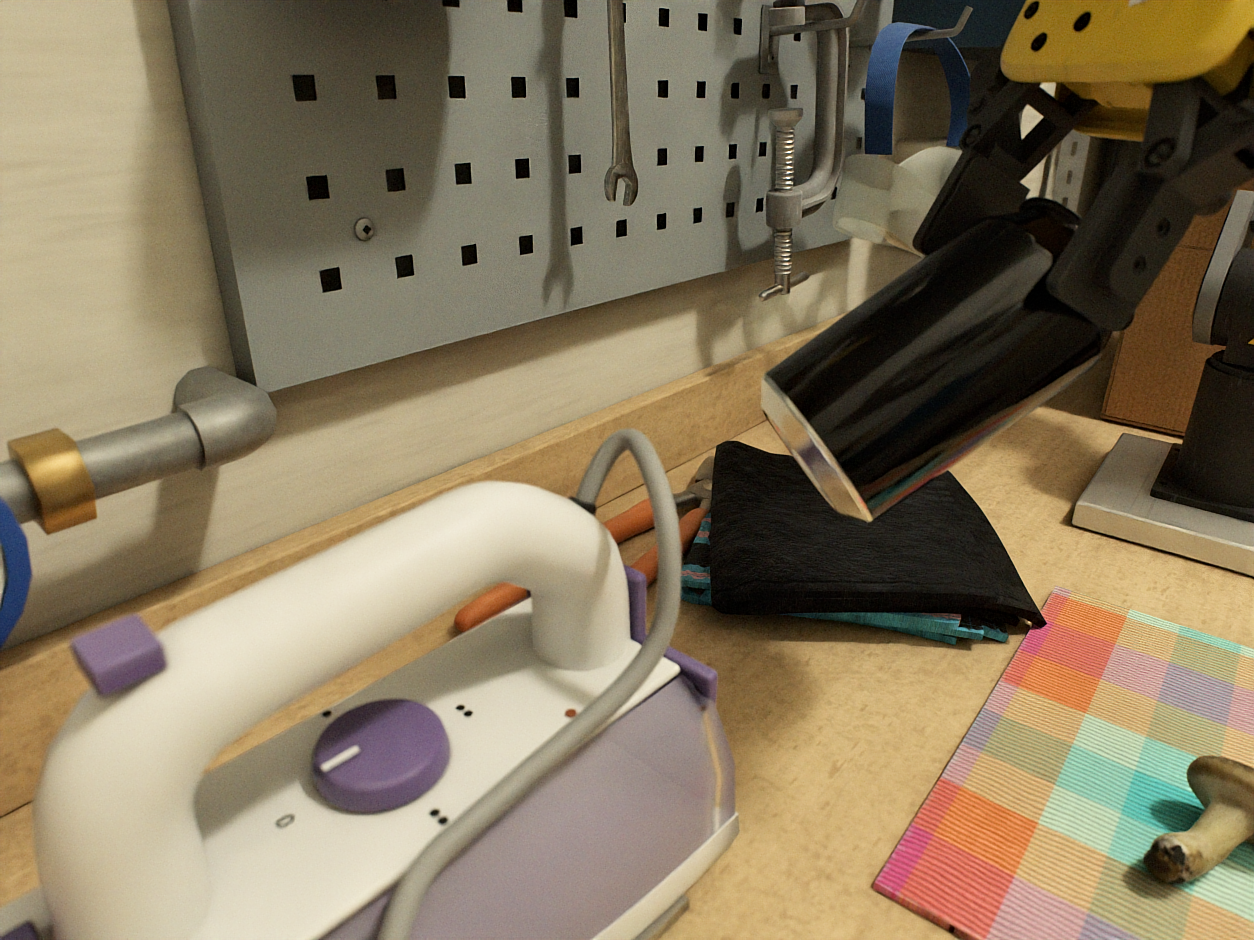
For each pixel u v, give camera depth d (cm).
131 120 28.5
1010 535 49.5
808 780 31.7
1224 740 32.6
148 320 30.9
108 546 31.9
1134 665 37.3
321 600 18.4
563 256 44.4
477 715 24.3
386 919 18.4
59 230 27.7
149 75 28.5
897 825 29.6
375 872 19.2
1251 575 44.6
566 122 41.9
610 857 25.9
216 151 29.3
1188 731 33.2
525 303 43.2
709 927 25.9
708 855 26.6
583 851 26.1
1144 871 27.0
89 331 29.4
